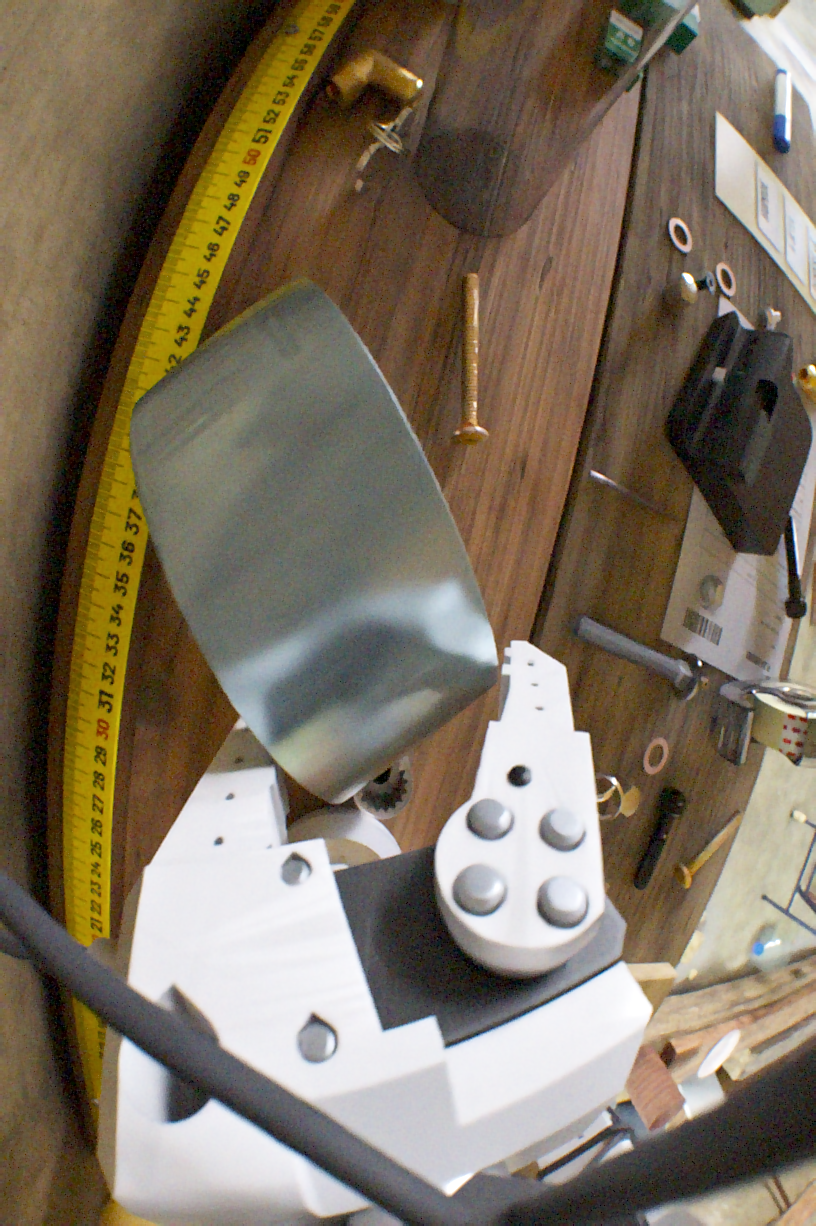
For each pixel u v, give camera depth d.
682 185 0.183
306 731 0.082
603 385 0.191
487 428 0.185
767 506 0.187
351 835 0.180
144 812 0.182
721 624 0.220
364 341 0.172
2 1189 0.080
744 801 0.247
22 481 0.127
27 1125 0.127
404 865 0.060
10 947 0.050
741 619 0.223
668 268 0.188
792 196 0.196
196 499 0.071
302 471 0.072
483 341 0.180
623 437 0.196
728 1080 1.451
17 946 0.051
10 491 0.121
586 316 0.185
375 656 0.081
